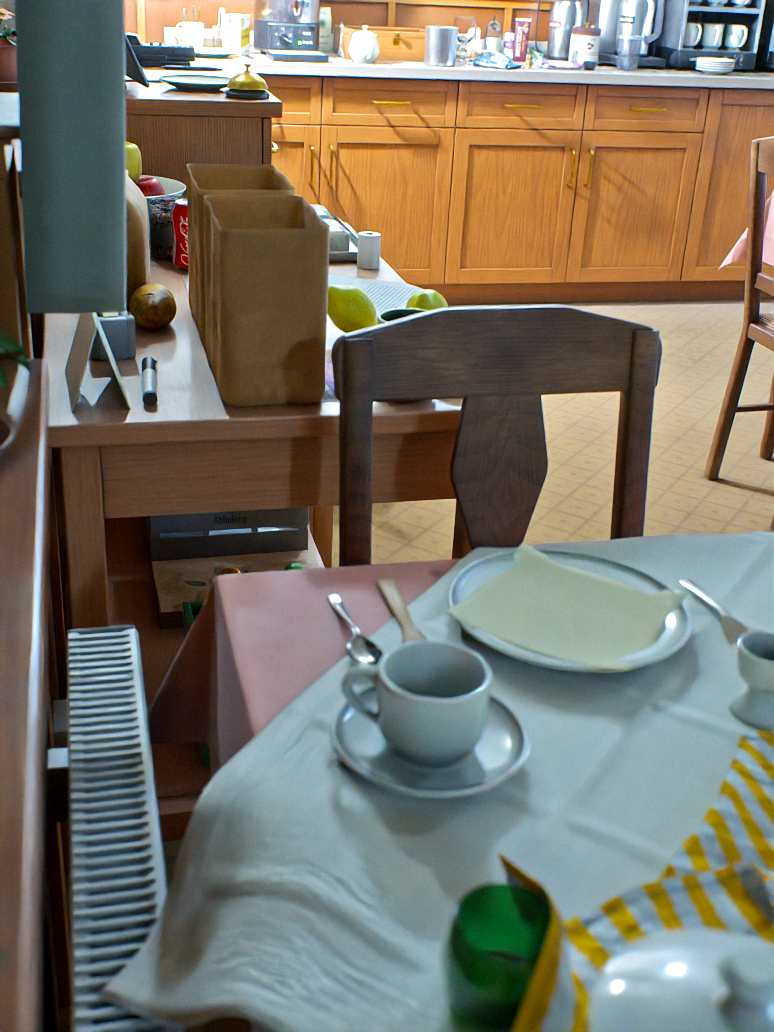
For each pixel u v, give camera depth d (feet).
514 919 2.232
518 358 4.387
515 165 14.997
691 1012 1.581
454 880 2.477
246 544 7.552
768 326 10.164
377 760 2.787
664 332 15.139
